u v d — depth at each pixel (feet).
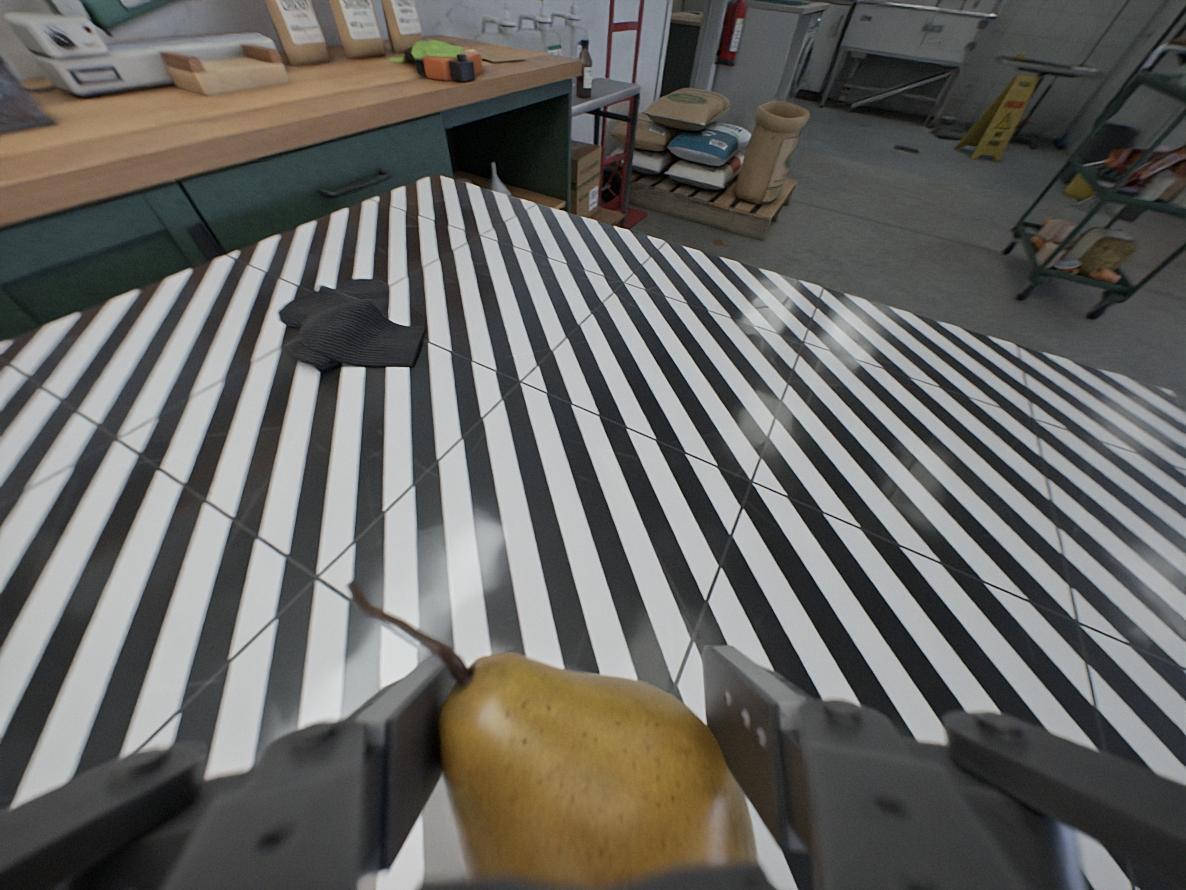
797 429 1.507
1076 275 6.989
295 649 0.954
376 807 0.202
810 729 0.185
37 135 2.078
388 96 2.957
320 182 2.765
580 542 1.169
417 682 0.264
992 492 1.375
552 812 0.230
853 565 1.175
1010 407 1.660
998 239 9.343
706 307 1.995
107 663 0.912
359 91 3.000
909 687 0.981
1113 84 13.946
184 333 1.641
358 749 0.177
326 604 1.021
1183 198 6.128
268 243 2.135
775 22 11.462
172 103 2.553
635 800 0.237
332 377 1.532
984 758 0.168
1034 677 1.012
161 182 2.101
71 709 0.856
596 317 1.885
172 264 2.308
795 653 1.015
